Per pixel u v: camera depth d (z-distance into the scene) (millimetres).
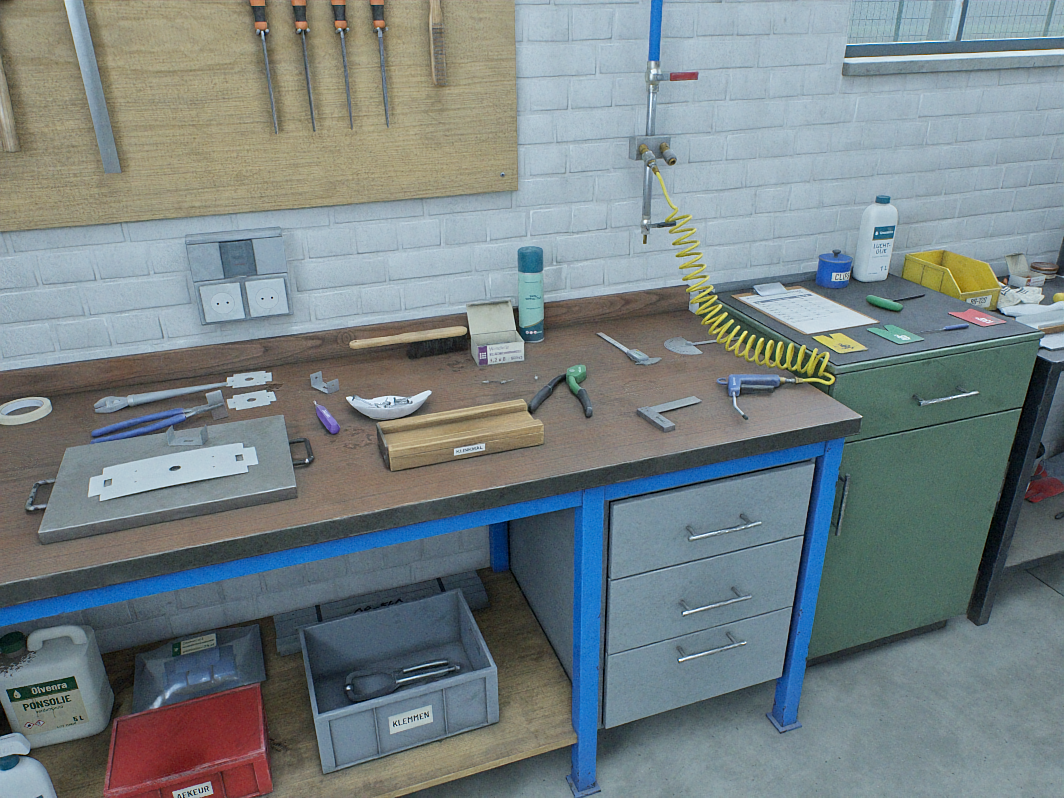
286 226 1876
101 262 1778
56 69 1593
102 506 1372
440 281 2055
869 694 2195
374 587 2363
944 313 2102
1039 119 2485
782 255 2375
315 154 1813
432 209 1972
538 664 2059
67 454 1536
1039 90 2445
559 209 2084
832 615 2152
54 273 1756
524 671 2038
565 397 1793
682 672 1875
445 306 2089
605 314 2221
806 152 2258
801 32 2110
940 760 2001
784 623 1926
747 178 2230
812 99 2202
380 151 1856
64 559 1281
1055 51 2485
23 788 1558
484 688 1837
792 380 1822
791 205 2313
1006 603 2521
